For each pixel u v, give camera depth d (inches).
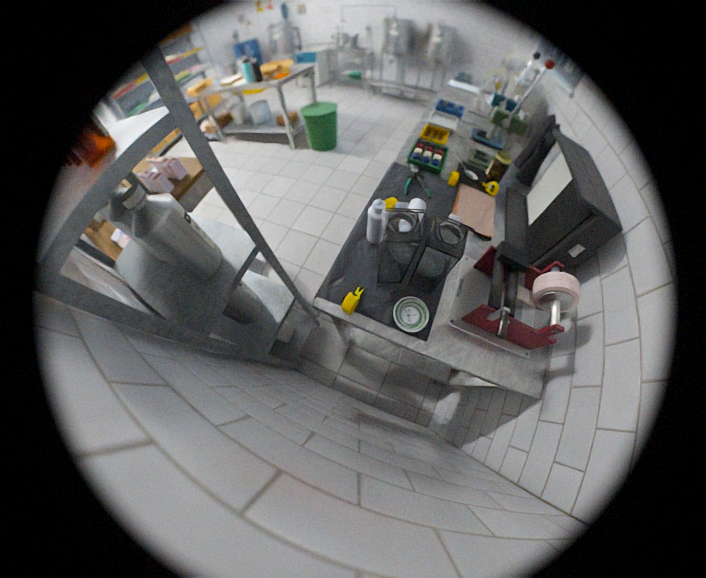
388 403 51.40
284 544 3.76
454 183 28.48
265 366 34.66
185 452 5.37
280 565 2.99
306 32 91.35
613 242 13.69
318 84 116.80
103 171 5.64
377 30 81.85
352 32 86.81
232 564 2.44
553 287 14.63
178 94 6.92
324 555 3.86
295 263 65.30
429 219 26.76
